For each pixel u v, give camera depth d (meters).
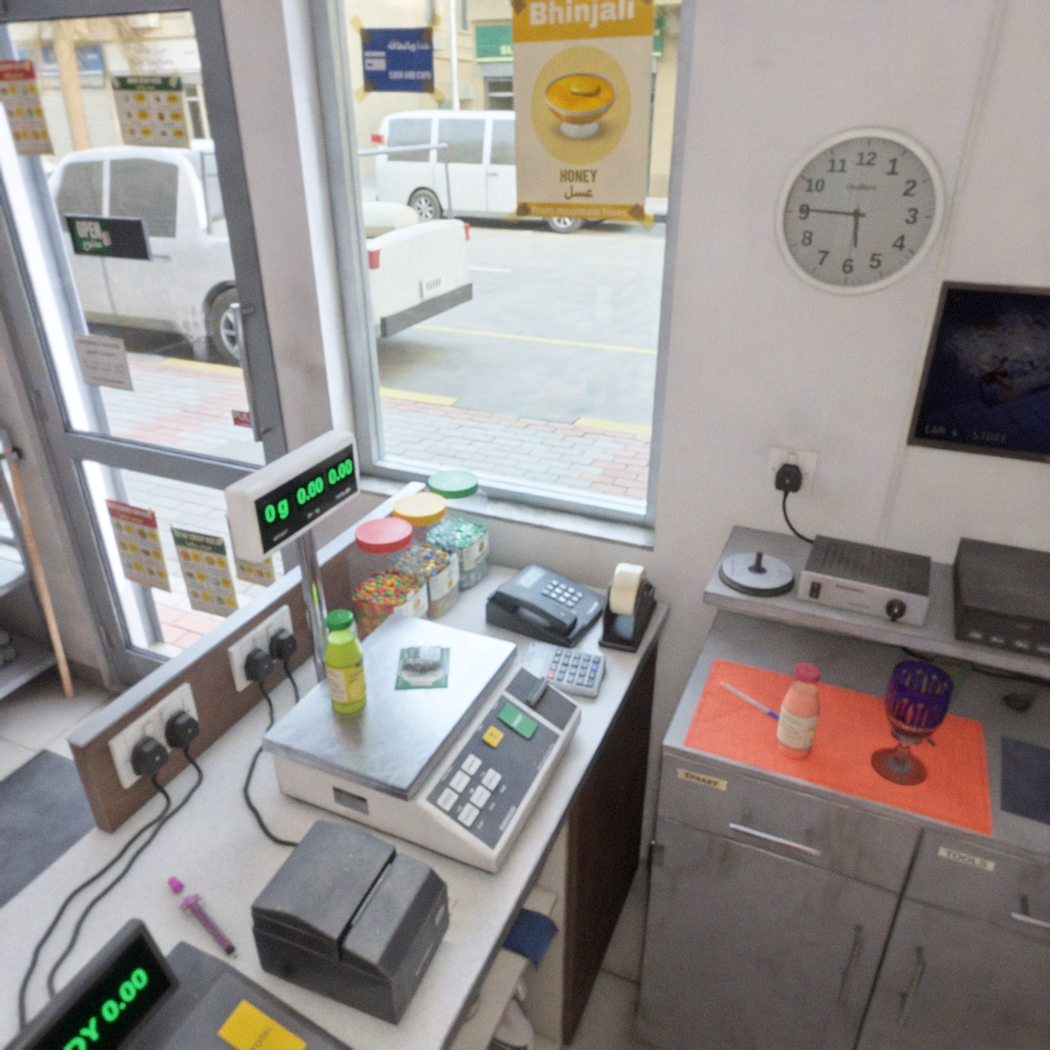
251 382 1.953
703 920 1.476
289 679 1.469
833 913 1.341
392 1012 0.912
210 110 1.739
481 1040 1.245
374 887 0.954
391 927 0.920
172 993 0.857
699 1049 1.639
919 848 1.217
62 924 1.050
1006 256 1.233
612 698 1.443
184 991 0.882
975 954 1.257
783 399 1.464
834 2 1.189
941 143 1.207
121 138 1.891
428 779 1.132
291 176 1.690
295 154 1.664
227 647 1.334
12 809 2.382
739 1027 1.560
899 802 1.222
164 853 1.149
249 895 1.087
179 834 1.179
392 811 1.126
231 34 1.609
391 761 1.125
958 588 1.314
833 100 1.240
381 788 1.101
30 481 2.541
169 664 1.254
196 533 2.390
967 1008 1.308
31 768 2.530
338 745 1.154
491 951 1.016
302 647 1.527
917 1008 1.353
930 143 1.213
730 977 1.510
